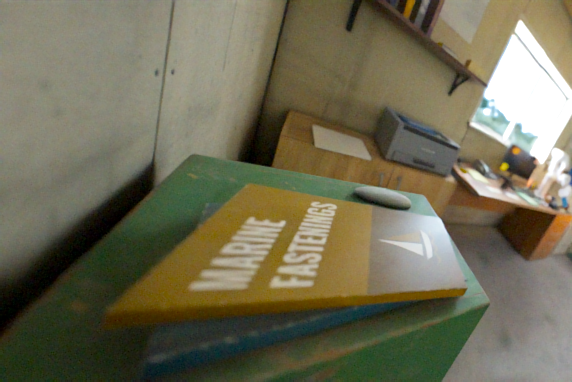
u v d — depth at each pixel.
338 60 1.113
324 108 1.174
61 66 0.156
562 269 2.755
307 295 0.207
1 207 0.145
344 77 1.161
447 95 1.551
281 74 1.018
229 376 0.166
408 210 0.515
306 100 1.115
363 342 0.232
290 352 0.195
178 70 0.297
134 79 0.226
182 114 0.339
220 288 0.178
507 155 2.058
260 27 0.634
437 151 1.311
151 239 0.214
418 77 1.379
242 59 0.553
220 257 0.197
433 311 0.309
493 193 1.500
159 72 0.259
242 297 0.180
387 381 0.298
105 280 0.176
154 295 0.155
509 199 1.590
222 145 0.589
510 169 2.177
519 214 2.588
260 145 1.095
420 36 1.104
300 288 0.209
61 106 0.164
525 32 1.721
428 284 0.296
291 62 1.018
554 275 2.479
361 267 0.265
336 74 1.135
